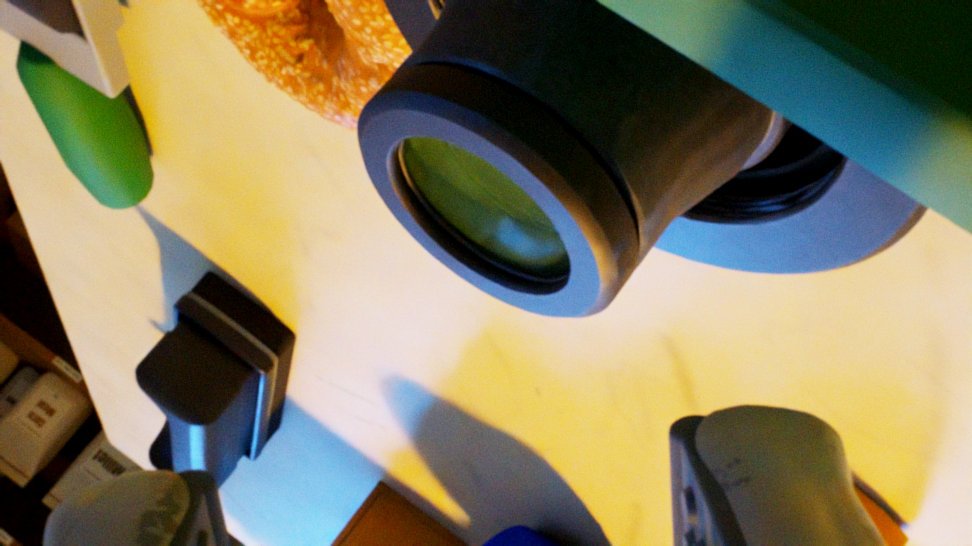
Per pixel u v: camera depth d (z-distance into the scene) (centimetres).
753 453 10.2
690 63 19.1
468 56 18.9
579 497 51.1
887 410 33.4
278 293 53.9
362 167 40.7
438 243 21.6
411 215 21.4
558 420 46.6
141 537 10.1
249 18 32.3
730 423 10.6
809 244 22.8
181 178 50.6
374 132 20.0
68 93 42.7
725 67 10.3
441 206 22.0
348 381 57.1
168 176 51.2
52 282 75.3
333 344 54.6
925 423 32.8
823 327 32.3
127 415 91.3
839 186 21.2
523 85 18.5
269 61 32.8
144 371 54.7
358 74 30.8
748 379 36.4
